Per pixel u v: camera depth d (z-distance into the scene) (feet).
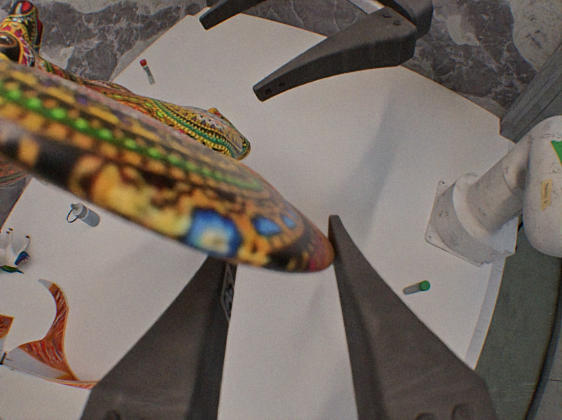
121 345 1.220
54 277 1.340
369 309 0.210
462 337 1.231
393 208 1.516
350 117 1.756
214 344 0.209
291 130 1.711
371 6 0.441
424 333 0.181
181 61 1.988
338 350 1.237
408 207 1.519
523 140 0.851
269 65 1.946
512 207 0.969
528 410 2.749
